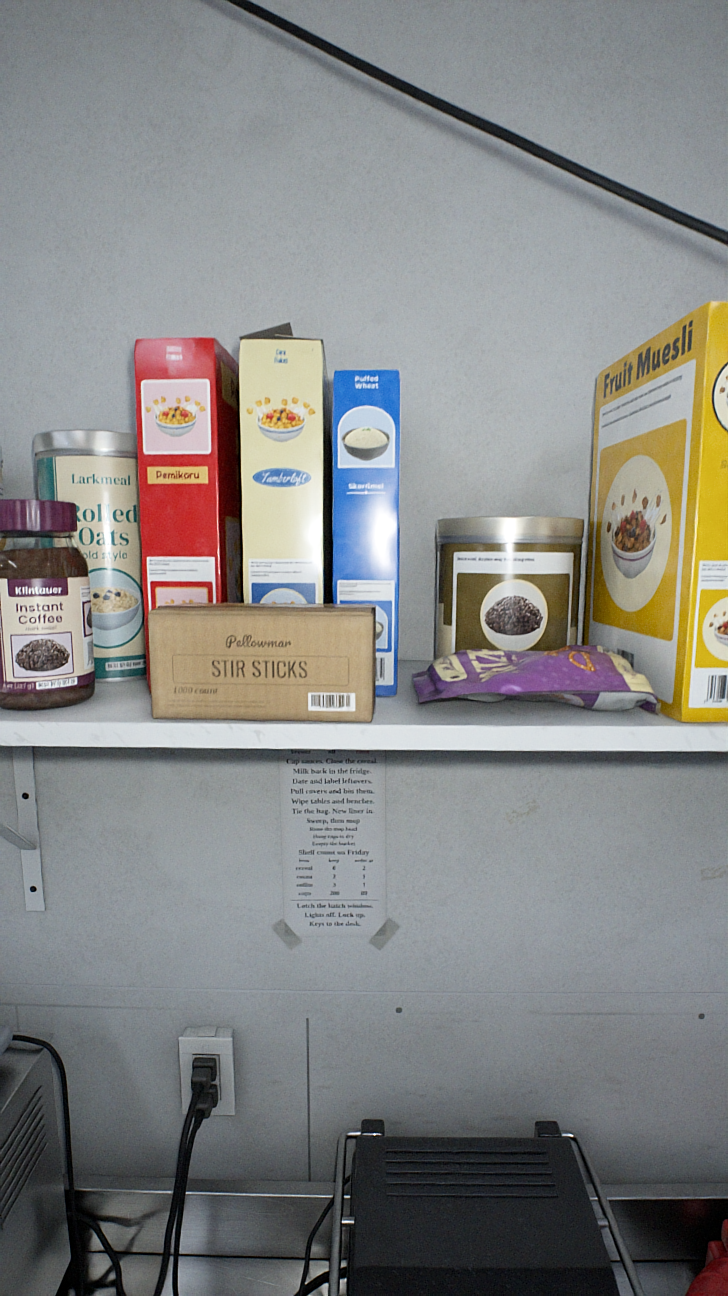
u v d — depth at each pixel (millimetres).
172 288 726
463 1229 685
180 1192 753
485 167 704
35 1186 728
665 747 486
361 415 547
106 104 699
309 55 690
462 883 823
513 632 621
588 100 692
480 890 824
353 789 807
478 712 526
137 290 727
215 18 686
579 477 750
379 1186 734
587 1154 789
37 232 719
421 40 686
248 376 540
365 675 486
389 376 542
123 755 805
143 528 561
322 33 687
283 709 493
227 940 839
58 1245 779
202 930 837
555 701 560
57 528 522
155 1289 717
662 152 699
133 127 703
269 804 811
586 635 674
